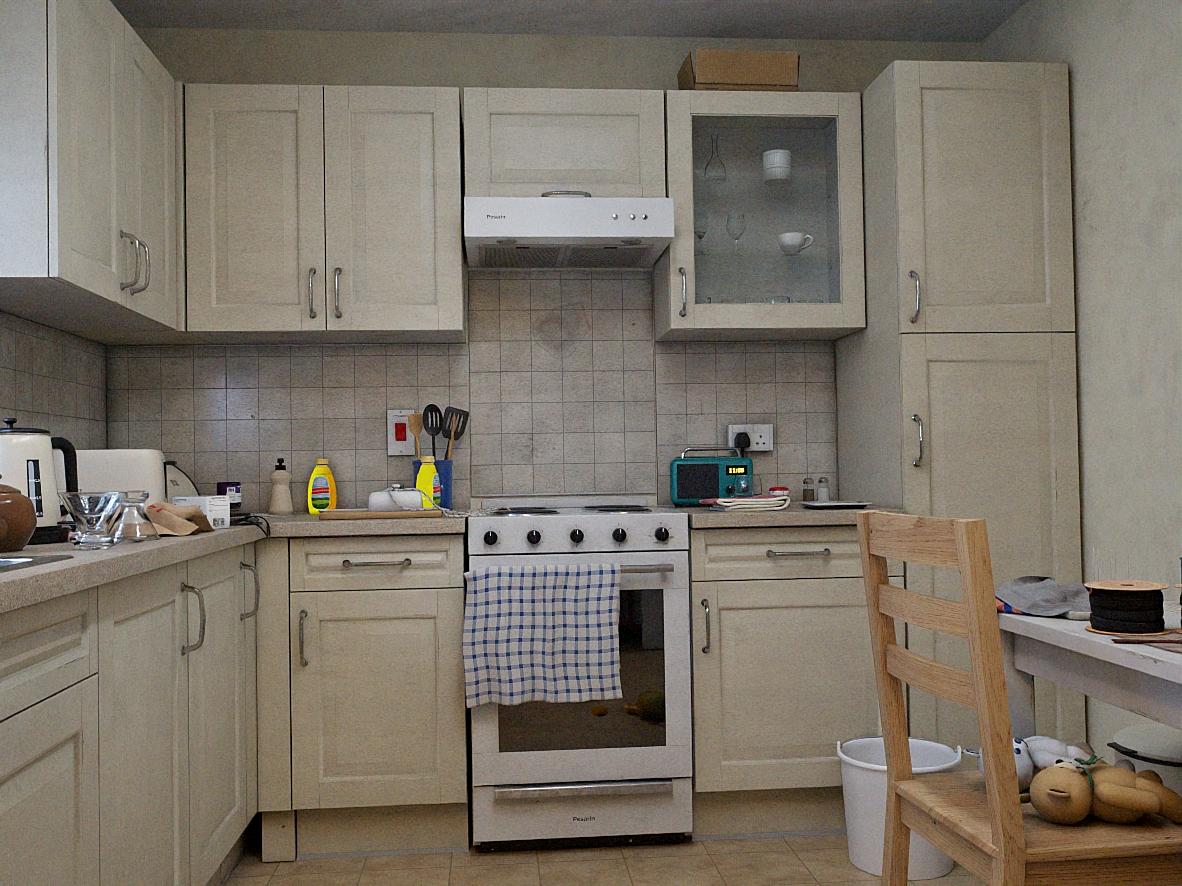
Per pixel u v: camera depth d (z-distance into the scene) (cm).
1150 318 273.1
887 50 361.9
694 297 322.2
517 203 303.8
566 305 349.8
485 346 347.3
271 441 340.8
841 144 326.7
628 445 350.5
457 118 316.9
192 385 339.1
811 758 296.0
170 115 302.9
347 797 284.5
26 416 278.6
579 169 319.8
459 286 315.9
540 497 348.7
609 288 351.1
